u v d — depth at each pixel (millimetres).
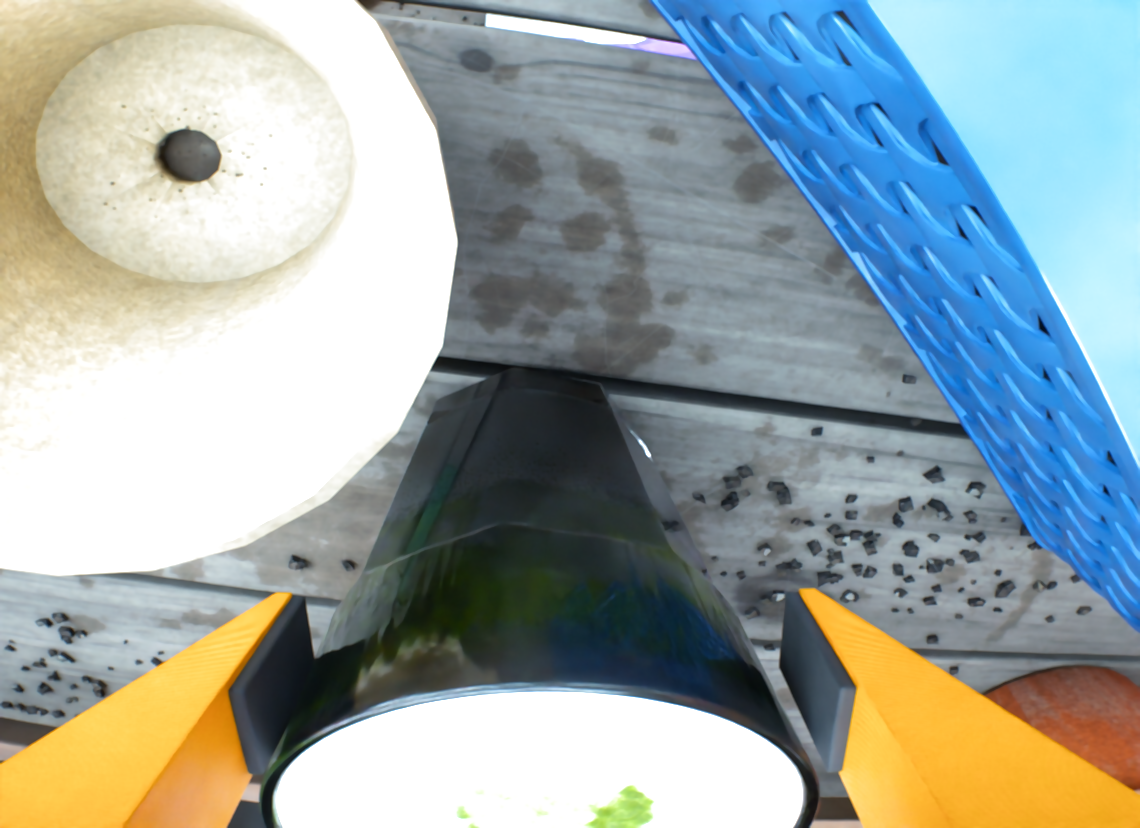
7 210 191
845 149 158
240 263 214
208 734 101
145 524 144
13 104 180
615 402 247
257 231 211
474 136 209
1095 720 276
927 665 111
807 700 124
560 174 214
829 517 270
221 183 204
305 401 151
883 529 273
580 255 225
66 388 175
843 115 142
